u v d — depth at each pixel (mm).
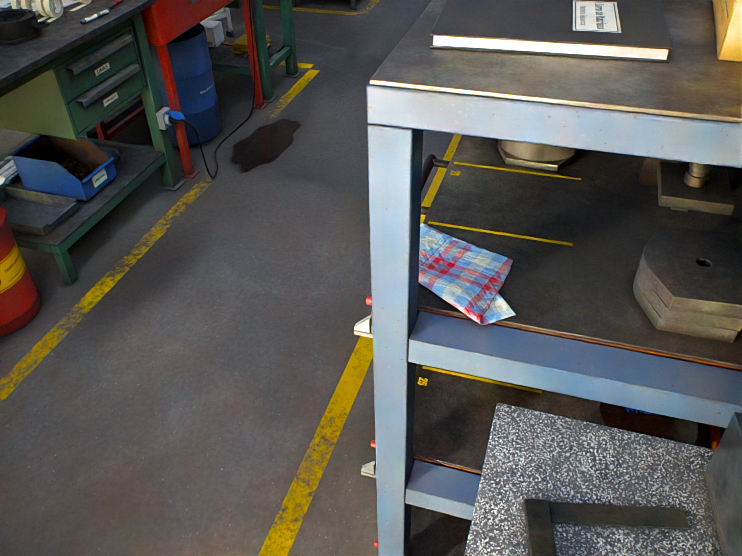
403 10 5375
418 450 1347
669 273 1020
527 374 1002
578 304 1082
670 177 1230
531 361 991
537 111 749
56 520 1863
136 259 2813
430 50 863
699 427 1378
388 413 1159
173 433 2092
